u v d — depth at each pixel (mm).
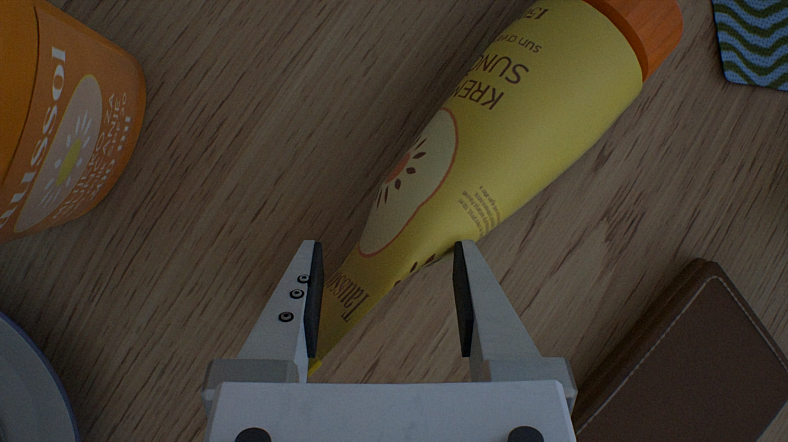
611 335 258
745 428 257
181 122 222
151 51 217
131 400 229
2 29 97
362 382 243
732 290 247
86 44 145
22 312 219
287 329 147
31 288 218
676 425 249
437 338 246
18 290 218
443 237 177
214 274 230
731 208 262
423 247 173
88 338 224
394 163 236
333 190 233
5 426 214
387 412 109
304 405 110
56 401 204
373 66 231
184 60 219
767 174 264
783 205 267
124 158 208
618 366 245
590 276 253
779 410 261
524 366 133
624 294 257
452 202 179
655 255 258
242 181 228
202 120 223
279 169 229
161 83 219
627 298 258
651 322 249
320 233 234
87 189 183
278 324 149
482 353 141
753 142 260
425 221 176
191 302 229
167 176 223
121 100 181
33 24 110
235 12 220
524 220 246
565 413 109
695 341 246
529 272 249
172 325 229
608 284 255
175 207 225
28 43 107
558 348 255
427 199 180
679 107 252
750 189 263
